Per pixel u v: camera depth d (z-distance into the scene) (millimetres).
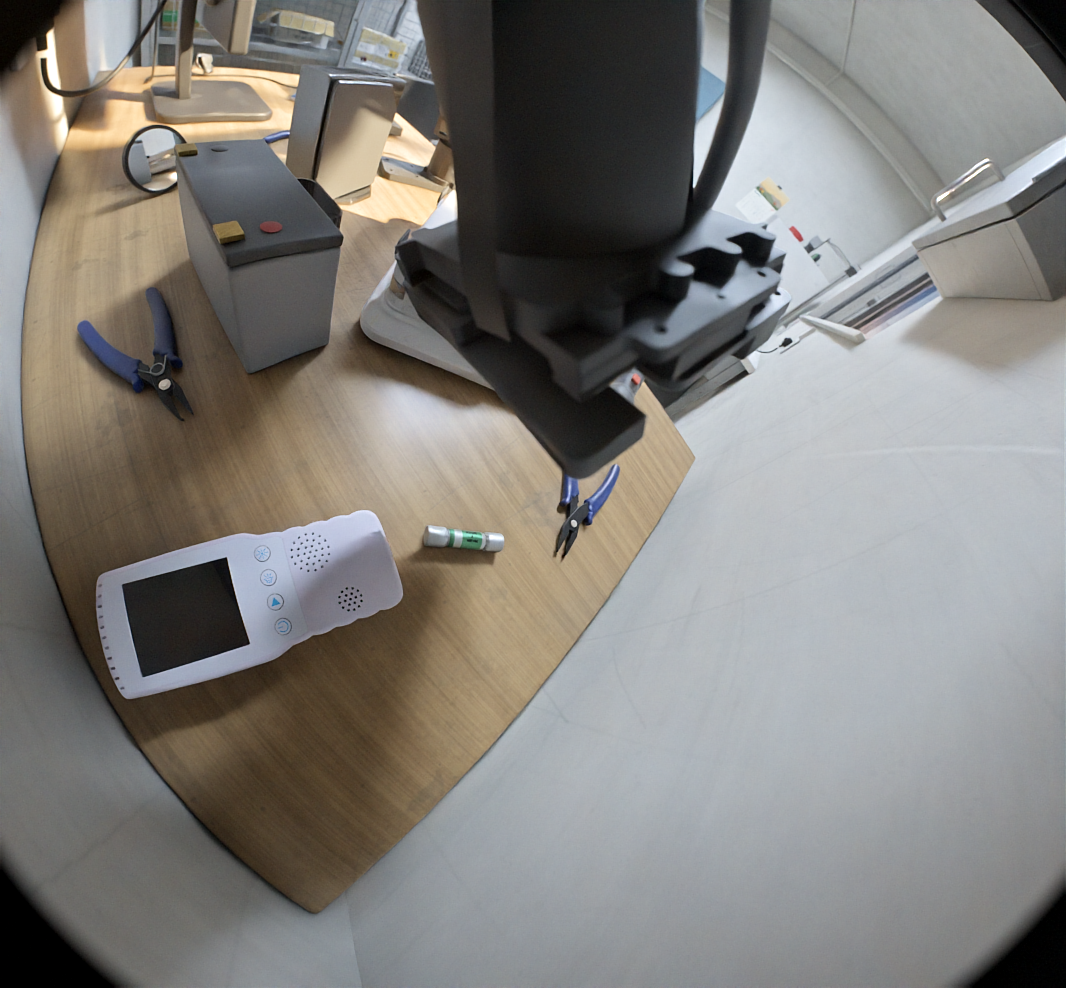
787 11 830
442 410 242
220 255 99
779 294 75
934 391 184
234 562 110
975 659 54
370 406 208
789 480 276
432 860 113
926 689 63
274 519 147
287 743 106
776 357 925
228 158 104
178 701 84
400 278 201
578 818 112
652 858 77
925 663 71
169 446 121
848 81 1034
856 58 790
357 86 155
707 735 119
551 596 230
